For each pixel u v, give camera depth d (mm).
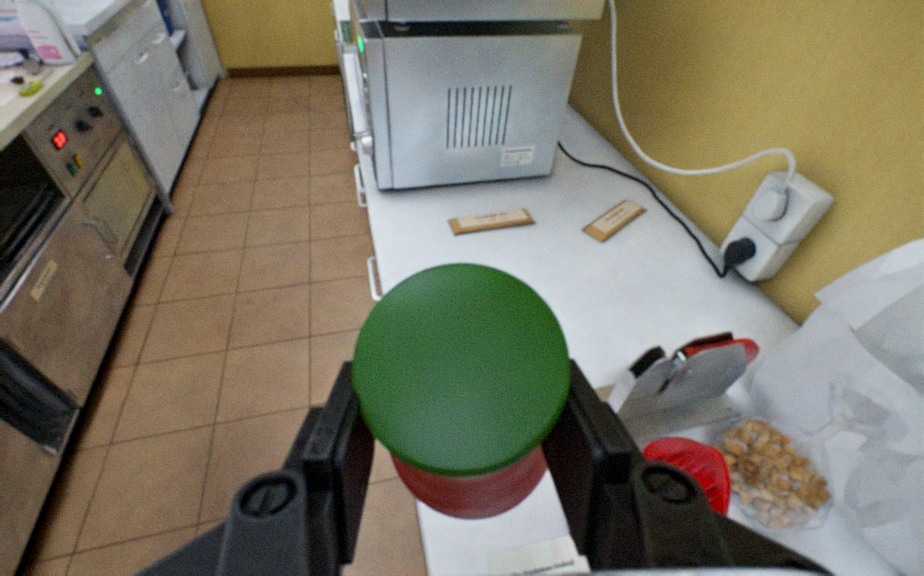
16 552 1047
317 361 1638
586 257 786
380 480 1336
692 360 474
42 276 1254
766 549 70
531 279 737
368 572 1162
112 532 1198
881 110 548
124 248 1713
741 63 729
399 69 727
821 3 598
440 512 178
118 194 1742
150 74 2196
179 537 1198
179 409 1470
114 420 1431
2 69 1471
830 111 605
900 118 530
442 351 102
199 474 1321
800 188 628
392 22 756
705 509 71
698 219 869
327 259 2055
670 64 885
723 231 813
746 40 714
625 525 77
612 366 615
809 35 619
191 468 1332
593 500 86
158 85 2273
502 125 849
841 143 597
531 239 816
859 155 578
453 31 735
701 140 834
